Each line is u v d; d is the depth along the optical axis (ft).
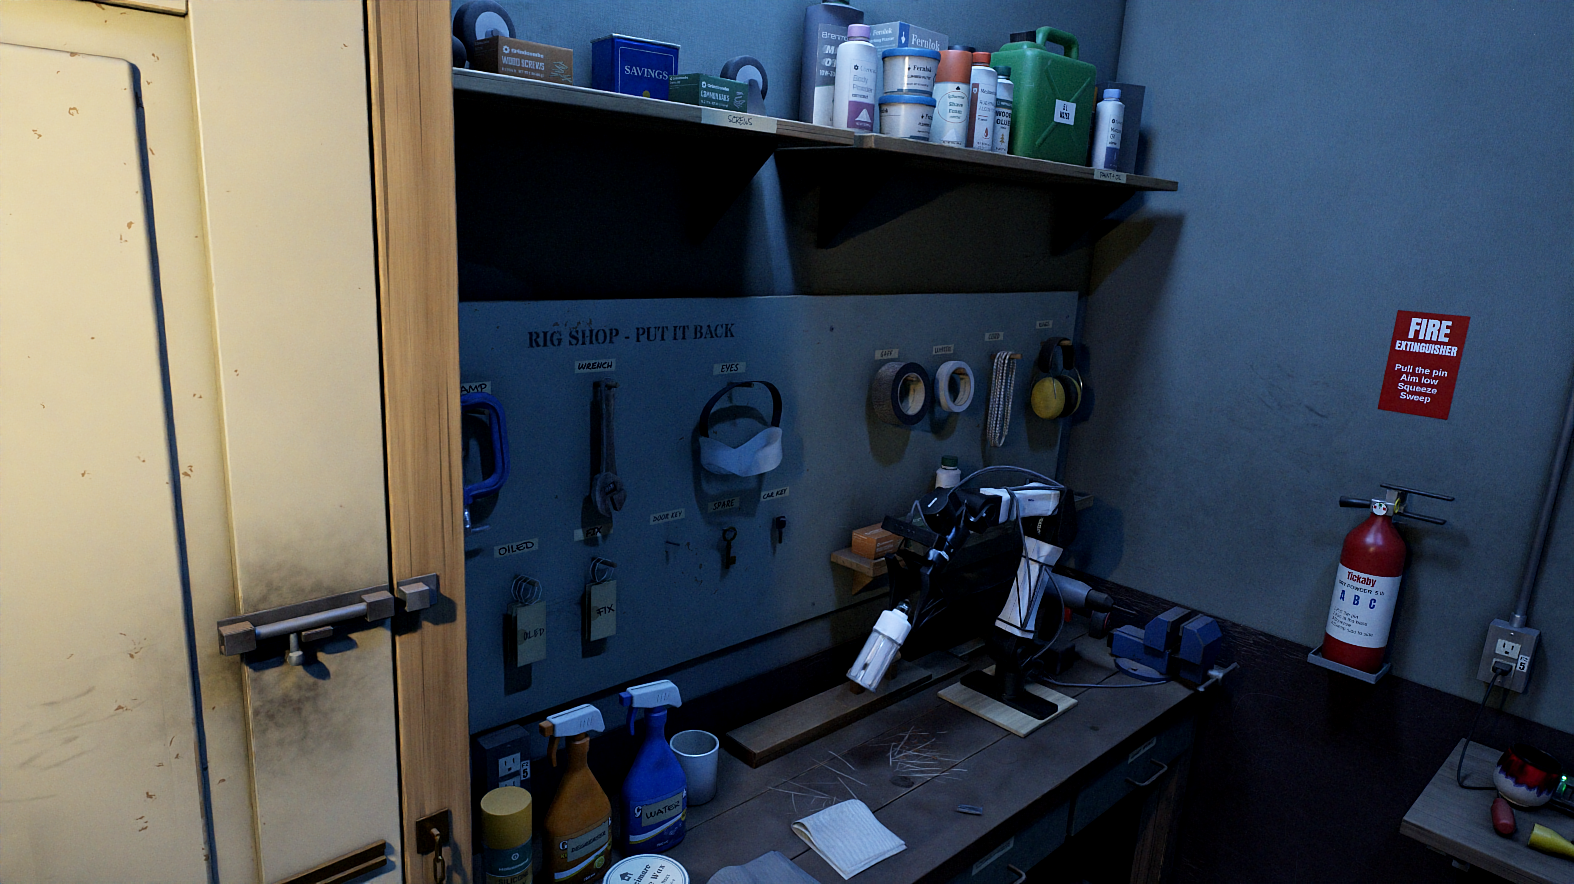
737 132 4.137
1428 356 6.016
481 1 3.616
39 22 1.751
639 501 4.894
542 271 4.313
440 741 2.601
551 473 4.497
